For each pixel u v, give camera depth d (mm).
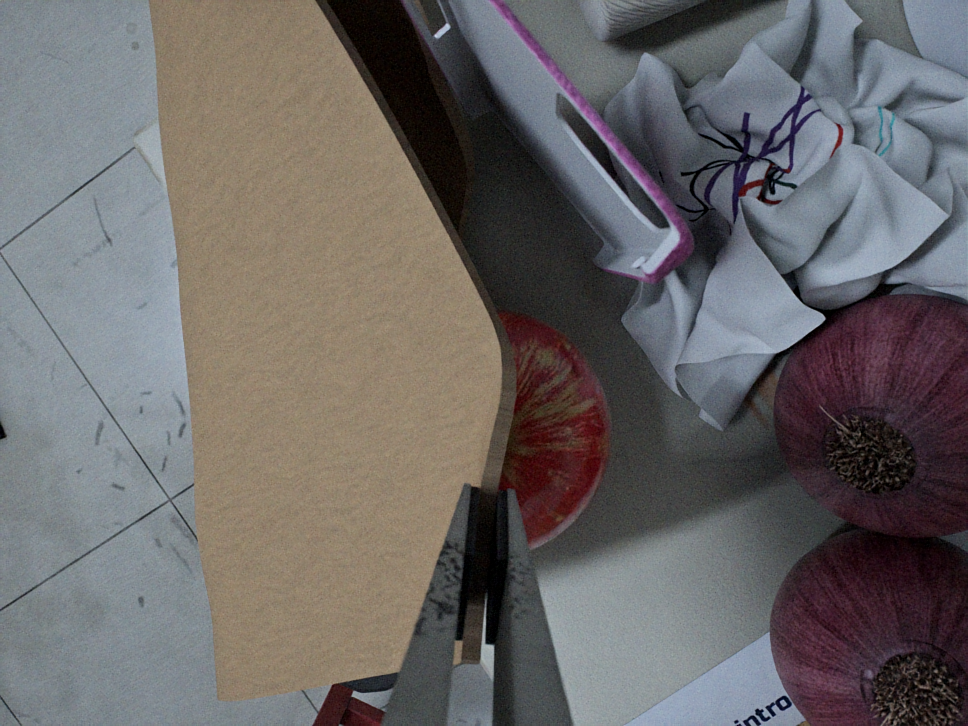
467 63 206
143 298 1057
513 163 260
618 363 267
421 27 158
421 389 191
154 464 1091
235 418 221
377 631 205
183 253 221
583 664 284
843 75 236
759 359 246
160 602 1123
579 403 208
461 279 174
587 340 267
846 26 224
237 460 224
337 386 204
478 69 207
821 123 214
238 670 232
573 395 208
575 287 264
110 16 1004
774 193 223
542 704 91
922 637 199
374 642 205
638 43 251
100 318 1066
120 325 1065
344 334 197
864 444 198
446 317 180
